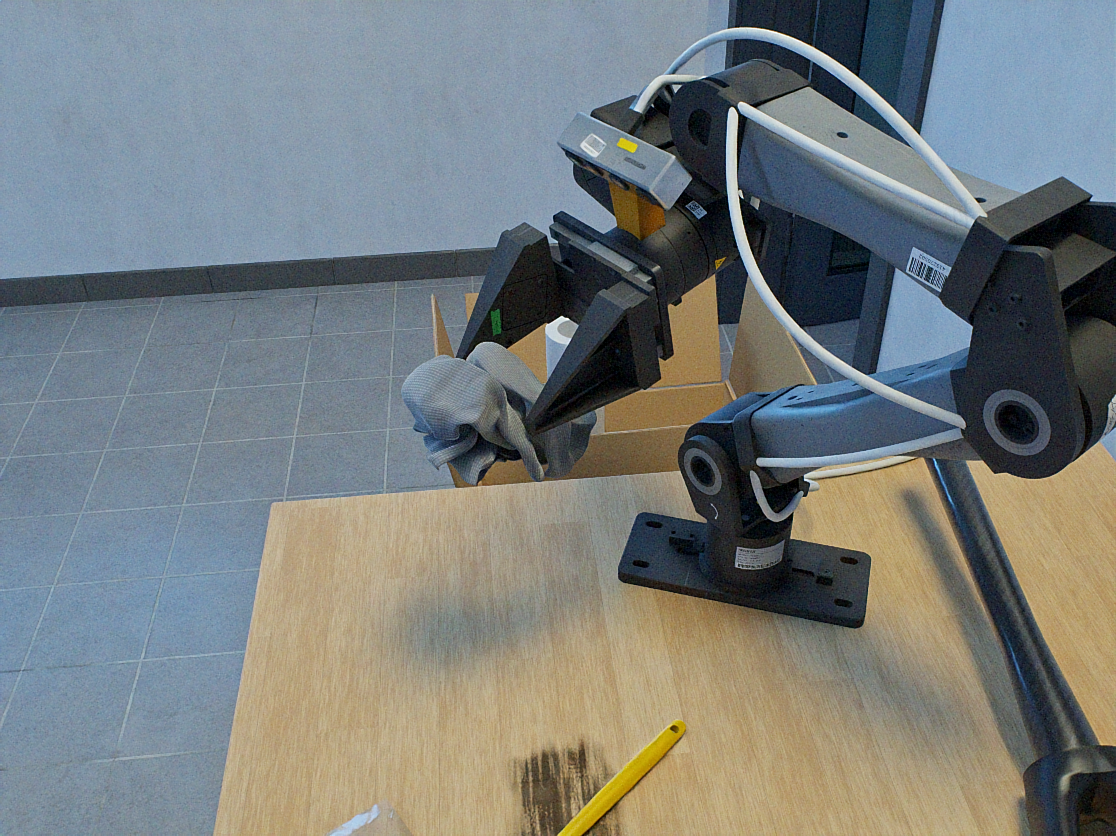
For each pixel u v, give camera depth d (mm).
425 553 892
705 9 2638
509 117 2755
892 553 880
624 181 648
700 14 2644
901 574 862
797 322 2745
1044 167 1129
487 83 2698
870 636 812
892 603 838
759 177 640
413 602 850
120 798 1728
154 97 2643
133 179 2762
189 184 2784
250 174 2783
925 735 742
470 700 774
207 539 2196
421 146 2780
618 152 652
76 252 2868
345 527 919
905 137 539
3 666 1947
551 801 708
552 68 2690
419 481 2324
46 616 2040
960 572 862
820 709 761
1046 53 1108
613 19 2632
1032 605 833
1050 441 550
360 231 2907
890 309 1589
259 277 2950
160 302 2934
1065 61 1074
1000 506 922
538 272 720
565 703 770
